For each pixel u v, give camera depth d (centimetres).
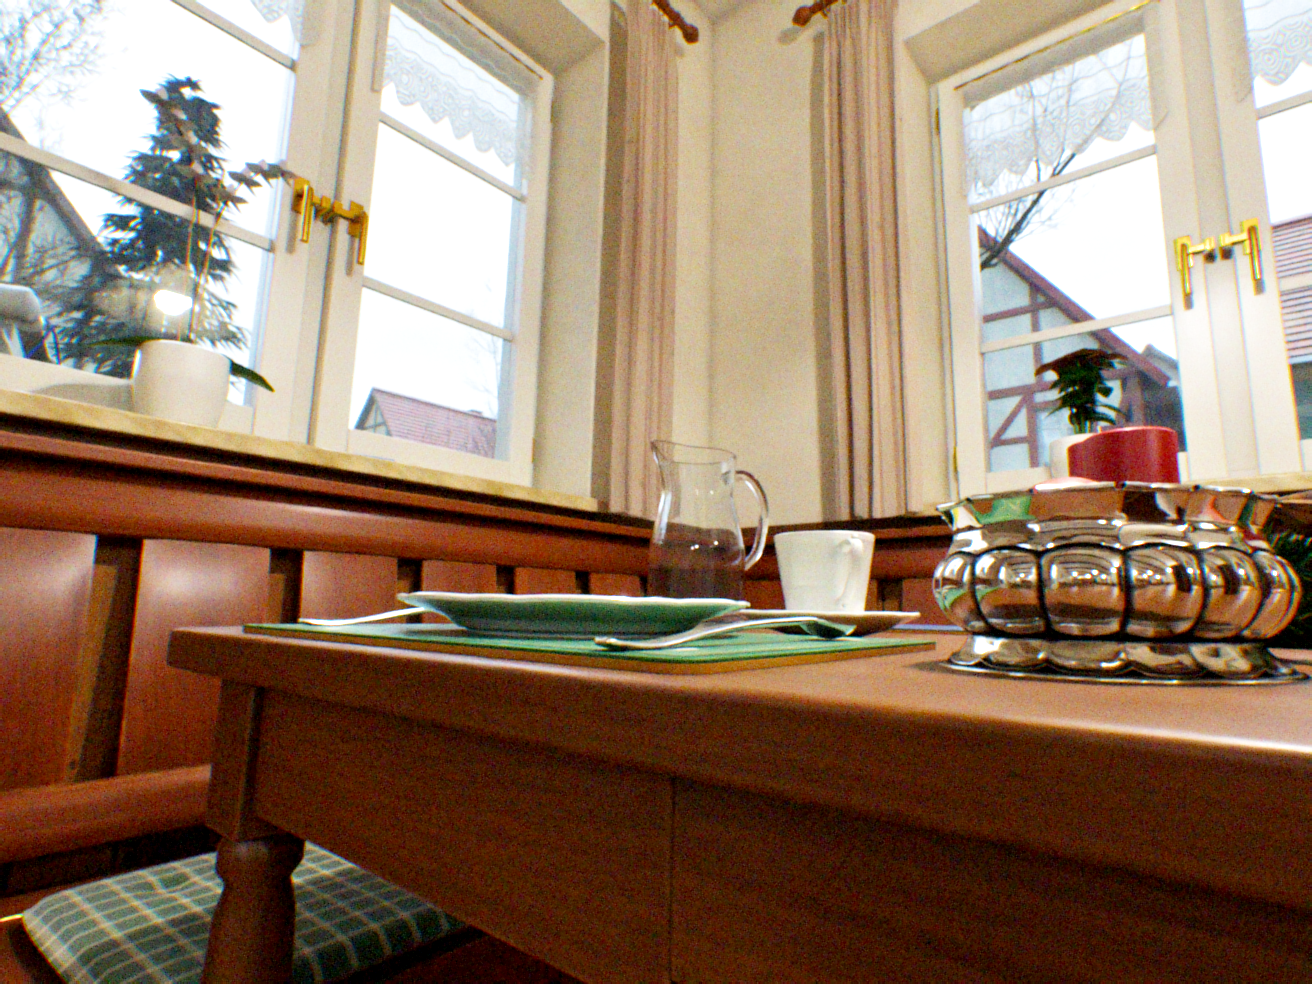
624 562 154.8
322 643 34.9
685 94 199.3
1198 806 12.4
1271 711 15.9
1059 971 16.4
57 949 60.0
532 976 74.9
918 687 19.8
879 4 166.8
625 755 20.9
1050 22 165.6
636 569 157.4
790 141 189.1
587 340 162.2
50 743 77.2
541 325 174.1
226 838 47.1
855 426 153.0
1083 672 23.4
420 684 28.3
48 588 79.6
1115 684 21.5
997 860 17.5
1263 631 24.7
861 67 166.3
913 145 170.7
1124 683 21.9
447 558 120.3
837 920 19.9
